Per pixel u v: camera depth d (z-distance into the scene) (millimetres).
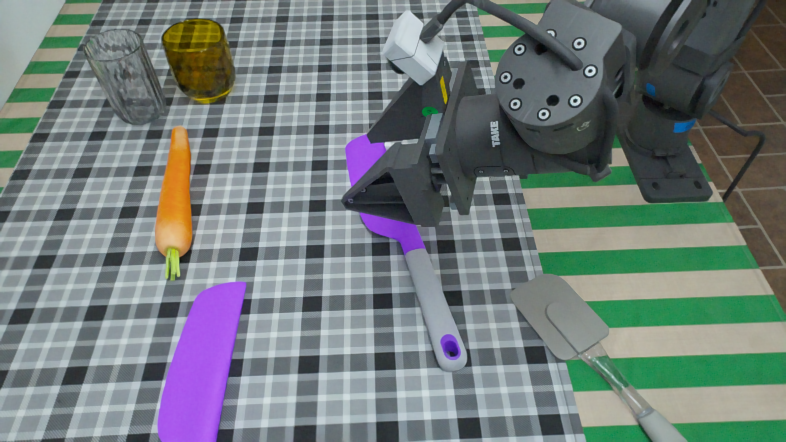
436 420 491
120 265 594
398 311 558
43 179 672
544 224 628
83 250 606
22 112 748
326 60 818
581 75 314
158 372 519
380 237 616
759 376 516
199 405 487
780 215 1582
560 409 496
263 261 596
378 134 519
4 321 553
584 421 491
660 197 639
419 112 485
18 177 674
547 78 321
